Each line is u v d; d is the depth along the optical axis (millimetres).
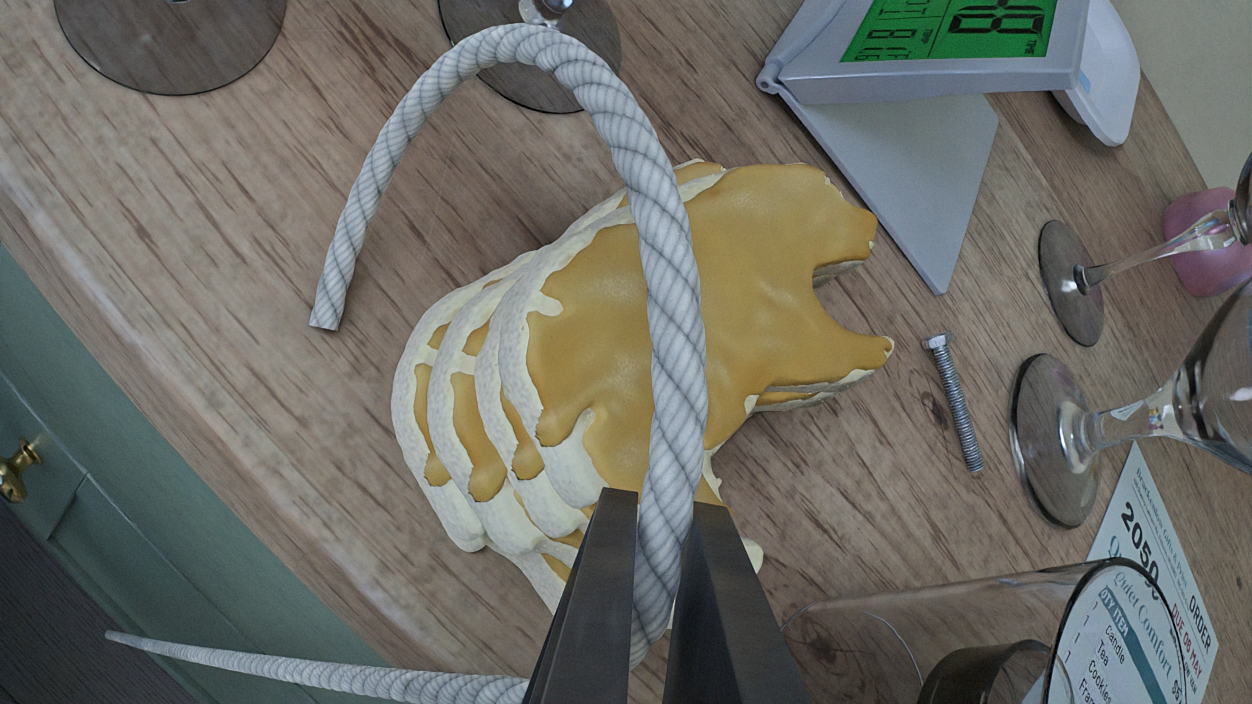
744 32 315
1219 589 444
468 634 206
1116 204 464
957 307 345
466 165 238
